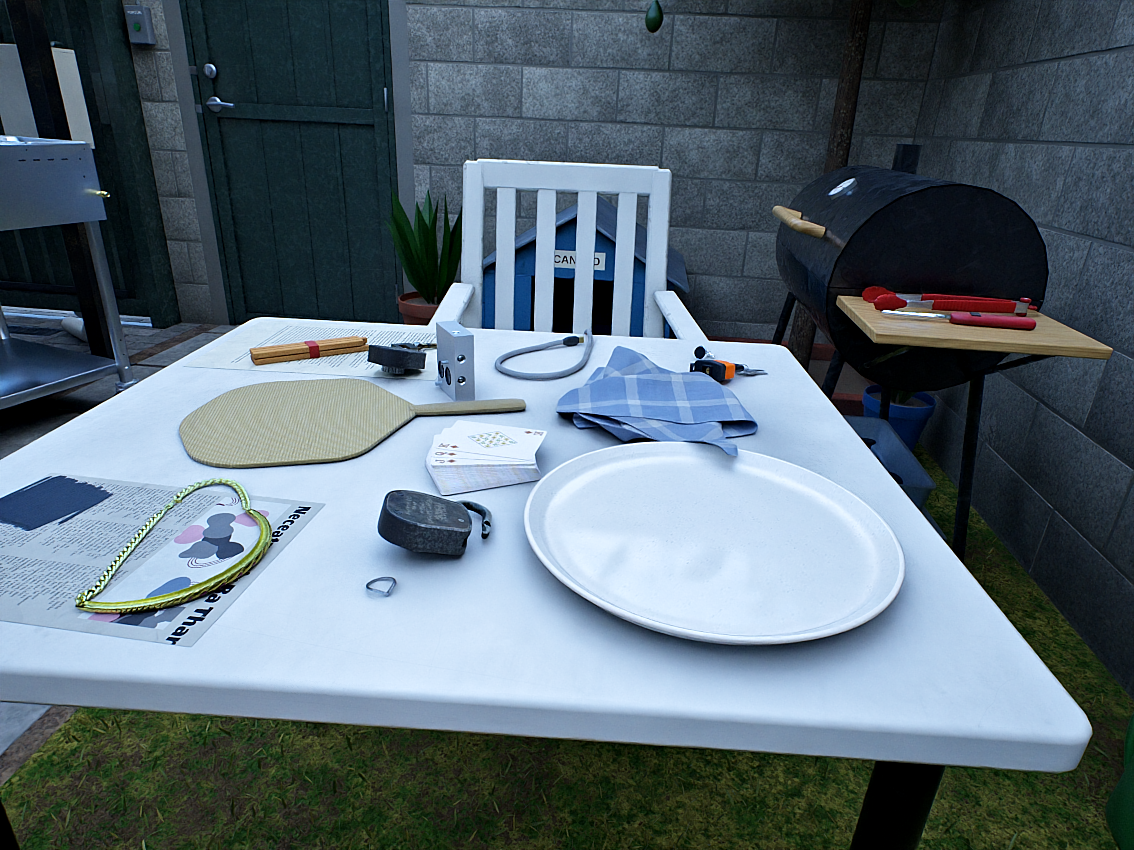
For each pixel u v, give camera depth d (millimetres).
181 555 485
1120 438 1496
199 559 481
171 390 761
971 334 1090
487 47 2887
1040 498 1765
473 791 1149
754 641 398
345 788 1145
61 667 386
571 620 439
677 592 452
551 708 378
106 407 712
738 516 544
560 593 464
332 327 1005
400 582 467
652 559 485
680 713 376
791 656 418
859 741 377
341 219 3251
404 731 1255
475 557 497
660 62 2836
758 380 874
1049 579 1701
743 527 530
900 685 400
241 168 3216
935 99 2655
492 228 3173
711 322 3227
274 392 756
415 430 692
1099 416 1569
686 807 1139
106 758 1179
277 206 3266
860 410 2551
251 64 3031
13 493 549
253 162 3199
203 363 843
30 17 2360
